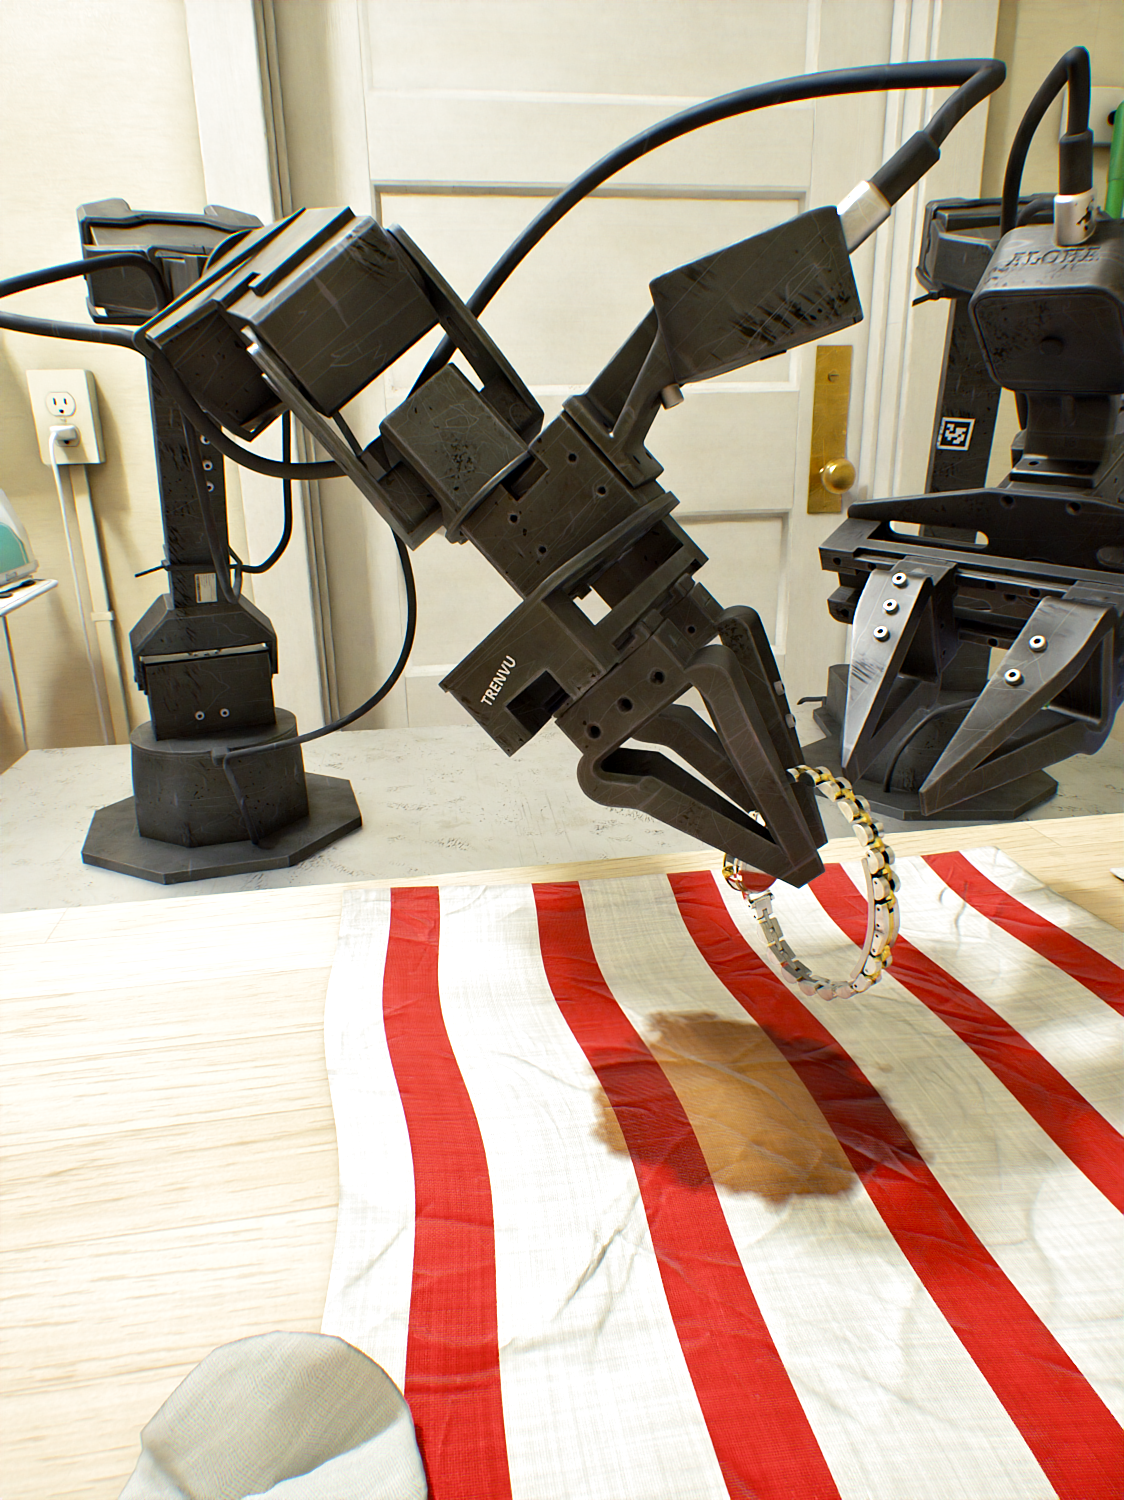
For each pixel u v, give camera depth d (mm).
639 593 273
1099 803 799
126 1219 264
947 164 1372
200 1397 191
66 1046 338
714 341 239
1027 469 339
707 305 237
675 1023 343
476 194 1388
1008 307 302
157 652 710
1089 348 301
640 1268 245
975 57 1335
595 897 432
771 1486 195
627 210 1427
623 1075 317
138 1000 364
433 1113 300
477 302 313
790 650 1669
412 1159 282
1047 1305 233
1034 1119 293
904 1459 199
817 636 1669
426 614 1560
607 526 271
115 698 1416
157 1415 189
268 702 765
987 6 1318
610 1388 215
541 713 242
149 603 1397
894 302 1463
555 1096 307
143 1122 301
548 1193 269
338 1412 200
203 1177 279
